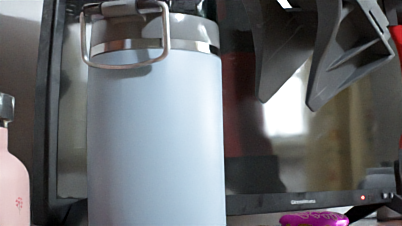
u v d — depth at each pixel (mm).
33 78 745
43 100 487
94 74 348
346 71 430
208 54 355
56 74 493
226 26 677
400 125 1005
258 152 692
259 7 440
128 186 324
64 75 499
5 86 711
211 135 347
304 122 775
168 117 331
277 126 727
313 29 466
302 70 787
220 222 345
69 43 506
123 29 341
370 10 422
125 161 326
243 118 679
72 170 492
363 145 892
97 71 346
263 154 699
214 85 357
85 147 506
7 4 724
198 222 329
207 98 349
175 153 329
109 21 346
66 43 504
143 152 326
